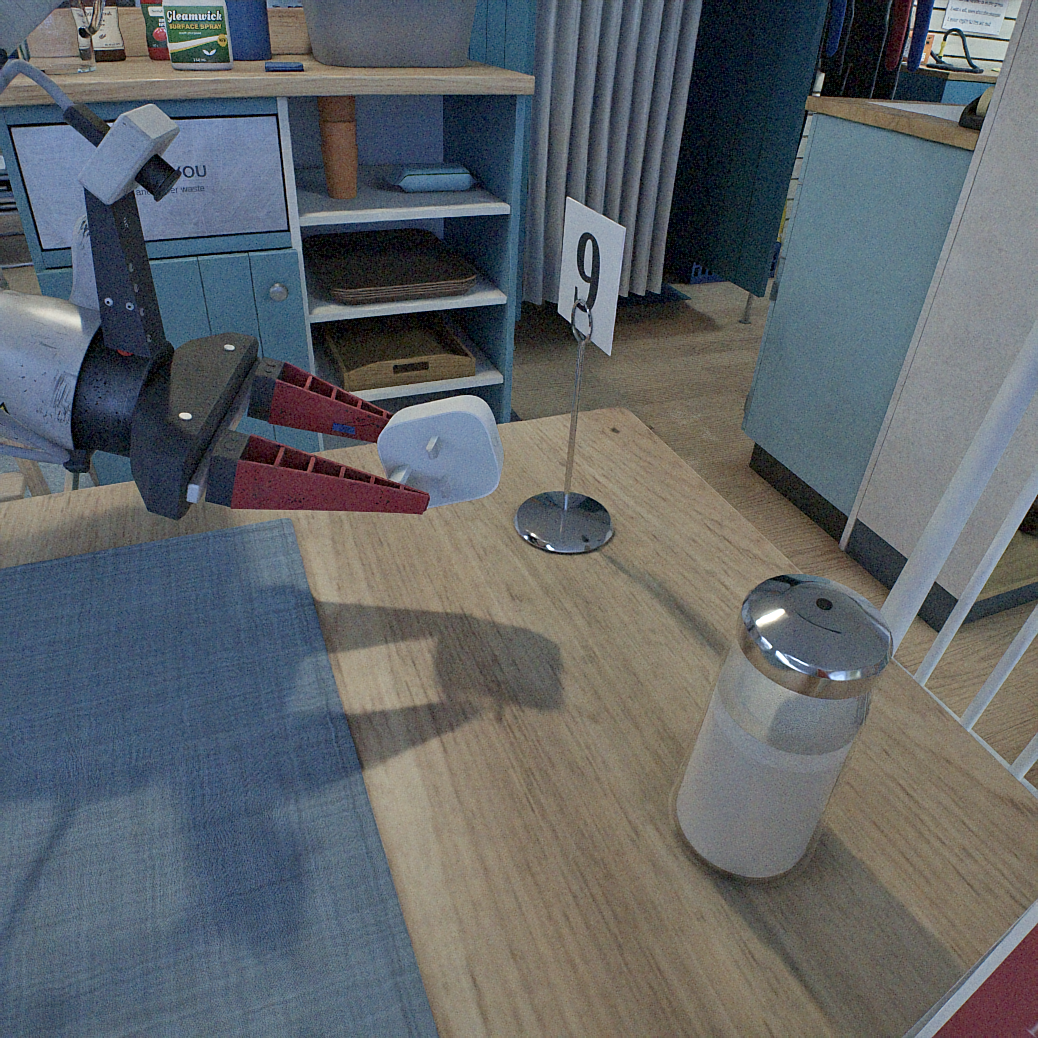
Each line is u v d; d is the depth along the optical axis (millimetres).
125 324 343
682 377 2504
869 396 1608
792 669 254
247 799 340
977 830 343
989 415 684
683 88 2334
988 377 1327
